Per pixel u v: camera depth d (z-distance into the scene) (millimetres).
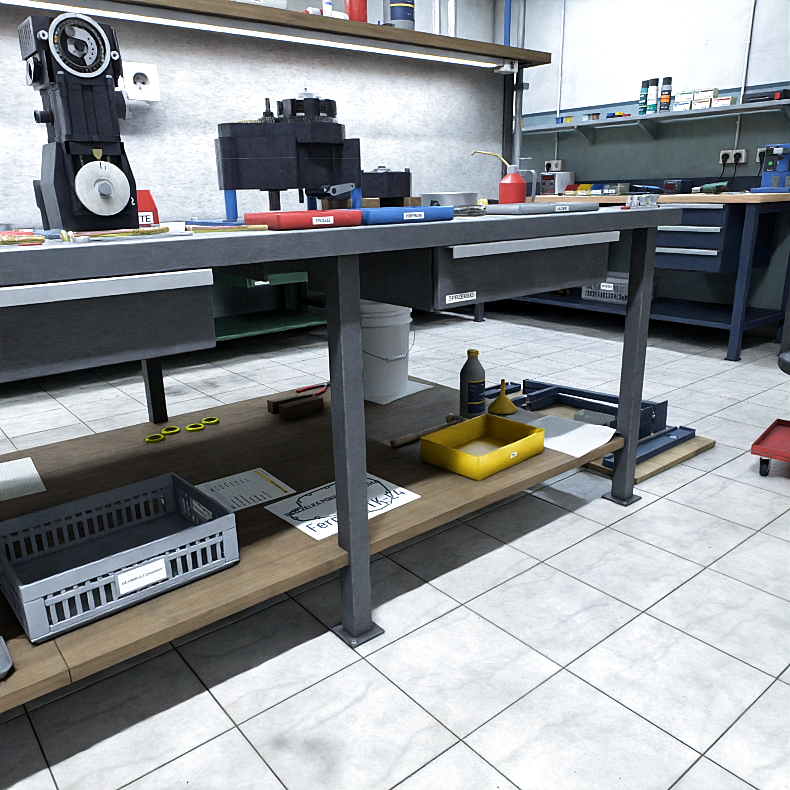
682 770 1161
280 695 1355
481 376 2208
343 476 1405
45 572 1369
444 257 1395
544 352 4114
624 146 4848
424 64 2000
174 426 2272
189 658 1469
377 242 1245
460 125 2138
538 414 2310
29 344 940
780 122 4045
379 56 1897
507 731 1253
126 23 1477
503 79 2210
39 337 946
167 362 4078
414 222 1334
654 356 3959
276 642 1515
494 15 5488
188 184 1639
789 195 3718
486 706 1314
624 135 4831
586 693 1342
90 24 1055
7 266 879
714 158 4383
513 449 1868
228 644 1512
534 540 1928
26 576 1356
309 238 1153
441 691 1356
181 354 4274
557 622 1563
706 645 1473
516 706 1312
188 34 1563
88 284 940
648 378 3513
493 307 5705
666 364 3778
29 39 1037
